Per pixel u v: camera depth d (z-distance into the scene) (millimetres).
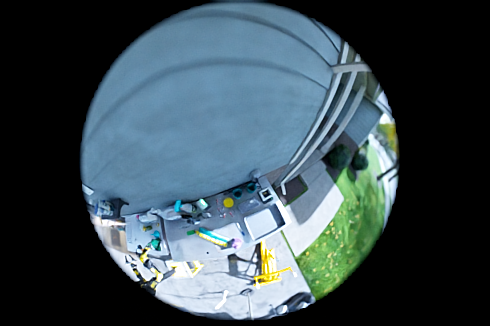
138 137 181
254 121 365
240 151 488
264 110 339
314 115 489
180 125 251
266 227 668
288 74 224
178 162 365
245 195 865
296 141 693
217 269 809
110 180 166
